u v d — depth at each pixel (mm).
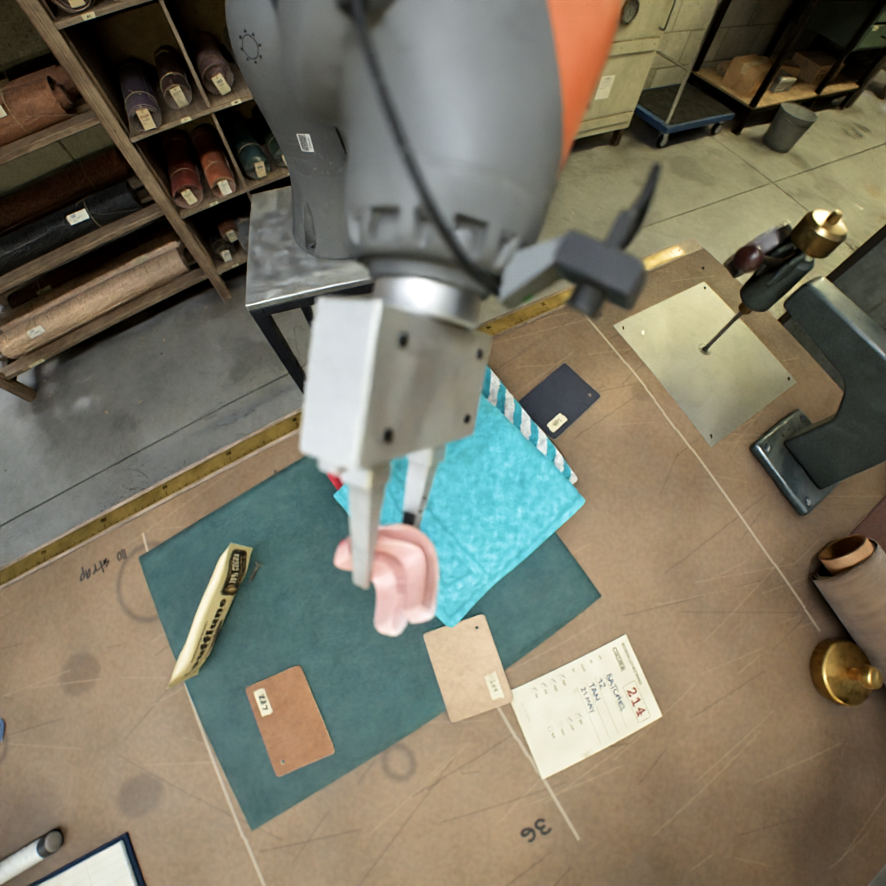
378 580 243
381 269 175
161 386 1504
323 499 462
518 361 537
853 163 2301
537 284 173
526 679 389
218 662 389
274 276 706
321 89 143
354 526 198
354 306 144
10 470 1354
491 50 122
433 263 165
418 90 130
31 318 1345
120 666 383
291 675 385
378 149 143
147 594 415
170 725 362
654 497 465
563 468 449
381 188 147
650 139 2250
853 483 470
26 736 348
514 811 338
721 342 558
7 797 323
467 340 217
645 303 583
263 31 375
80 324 1406
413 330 165
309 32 122
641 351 547
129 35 1085
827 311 354
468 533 397
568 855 321
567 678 388
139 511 453
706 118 2113
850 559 380
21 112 824
